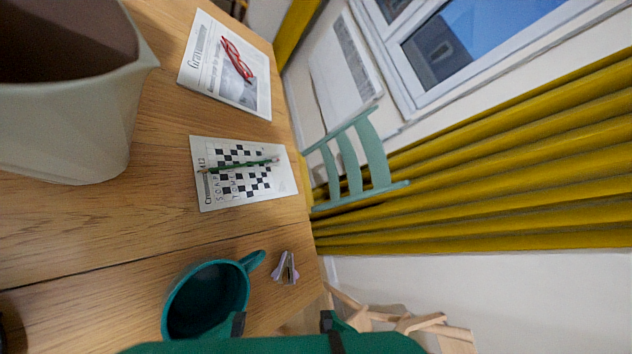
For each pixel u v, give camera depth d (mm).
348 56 1039
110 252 176
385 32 995
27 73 133
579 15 521
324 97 1202
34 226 152
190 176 254
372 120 994
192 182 253
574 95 392
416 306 790
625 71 342
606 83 363
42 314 140
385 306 906
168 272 200
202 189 255
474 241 533
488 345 607
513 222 463
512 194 487
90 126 104
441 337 489
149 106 251
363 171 844
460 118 682
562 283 494
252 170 328
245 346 94
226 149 307
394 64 969
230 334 125
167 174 235
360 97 962
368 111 645
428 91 815
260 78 451
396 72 959
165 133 252
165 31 316
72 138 103
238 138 338
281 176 374
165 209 220
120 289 172
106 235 179
